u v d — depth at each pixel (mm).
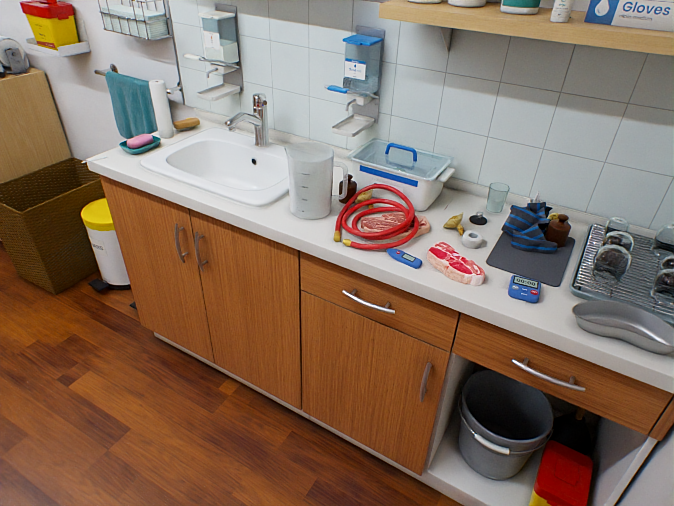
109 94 2156
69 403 1833
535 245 1216
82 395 1863
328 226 1305
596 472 1423
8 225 2311
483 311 1067
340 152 1653
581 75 1188
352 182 1392
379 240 1258
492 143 1377
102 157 1592
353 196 1386
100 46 2033
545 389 1112
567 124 1256
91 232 2188
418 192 1346
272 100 1701
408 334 1258
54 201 2145
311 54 1534
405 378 1340
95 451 1680
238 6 1587
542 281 1134
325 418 1651
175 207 1500
